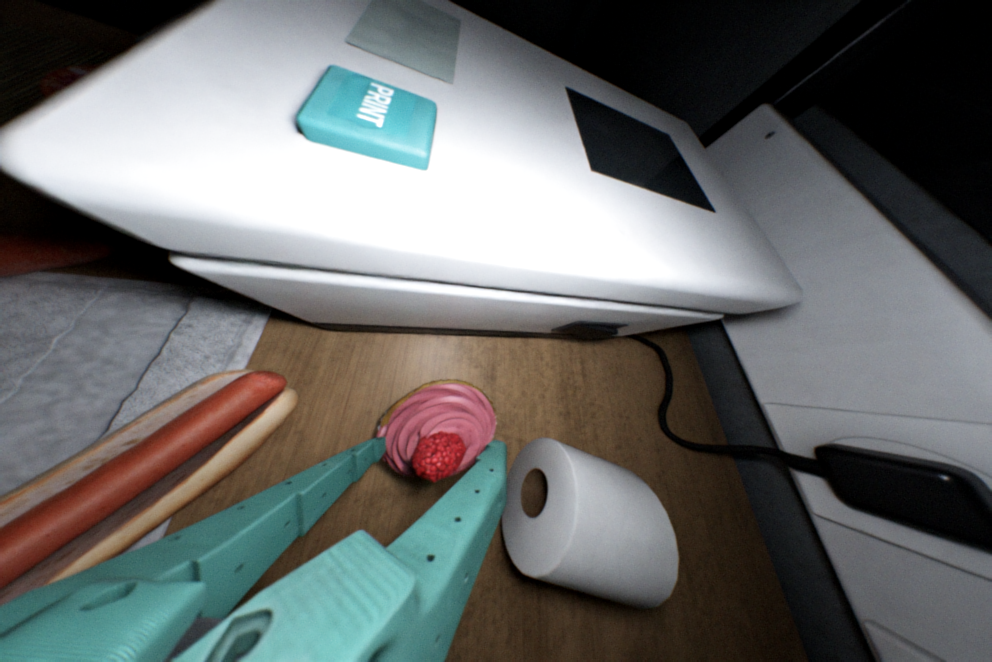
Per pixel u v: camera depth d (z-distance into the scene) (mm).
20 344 101
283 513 59
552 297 86
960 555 95
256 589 96
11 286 108
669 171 98
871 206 133
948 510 88
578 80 110
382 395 140
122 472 76
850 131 185
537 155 68
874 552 116
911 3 138
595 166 76
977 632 94
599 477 109
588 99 102
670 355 240
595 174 75
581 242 57
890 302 122
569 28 627
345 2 68
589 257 58
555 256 55
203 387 93
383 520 118
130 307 118
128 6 612
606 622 130
